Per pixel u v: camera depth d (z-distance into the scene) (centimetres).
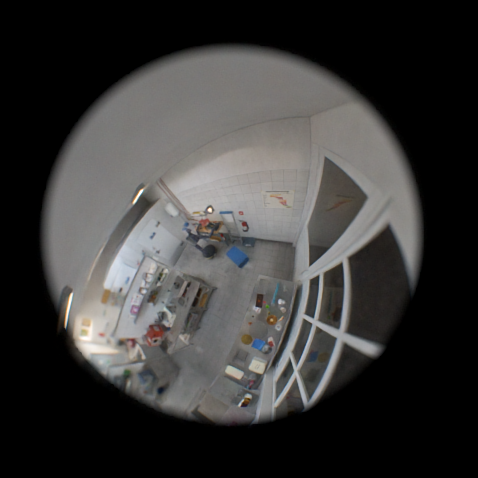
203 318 214.8
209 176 167.8
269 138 82.2
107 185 17.0
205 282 285.6
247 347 93.2
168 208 287.8
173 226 365.4
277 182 132.6
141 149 18.4
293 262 227.7
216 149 116.7
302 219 162.4
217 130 55.0
